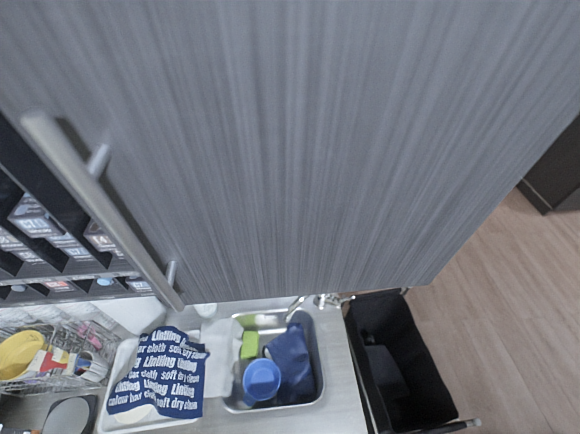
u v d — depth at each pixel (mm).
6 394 784
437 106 197
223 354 911
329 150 218
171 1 138
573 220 2493
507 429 1507
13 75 157
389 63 171
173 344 793
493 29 162
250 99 181
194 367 839
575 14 160
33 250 320
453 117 205
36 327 884
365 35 158
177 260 317
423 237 328
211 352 907
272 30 152
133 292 409
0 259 338
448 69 178
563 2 155
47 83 162
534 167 2568
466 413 1552
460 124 211
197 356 841
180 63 160
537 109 207
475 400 1592
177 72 164
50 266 345
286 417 806
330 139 210
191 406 776
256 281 374
